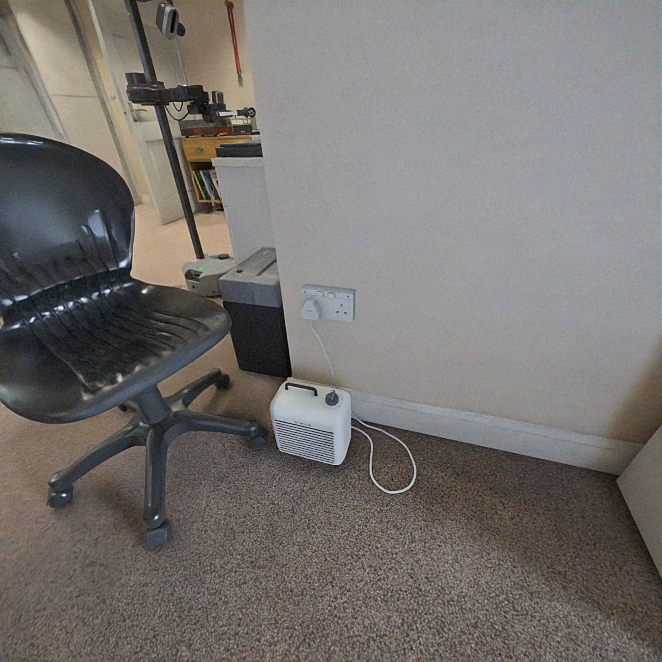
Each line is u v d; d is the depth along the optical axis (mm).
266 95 657
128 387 612
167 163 3315
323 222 767
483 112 569
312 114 651
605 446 853
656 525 720
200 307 851
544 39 499
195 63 3266
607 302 675
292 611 668
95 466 879
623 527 776
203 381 1113
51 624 666
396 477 908
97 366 655
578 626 631
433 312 809
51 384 612
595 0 463
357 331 912
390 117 614
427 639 624
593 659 592
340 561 740
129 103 2822
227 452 999
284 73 627
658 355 702
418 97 585
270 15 585
